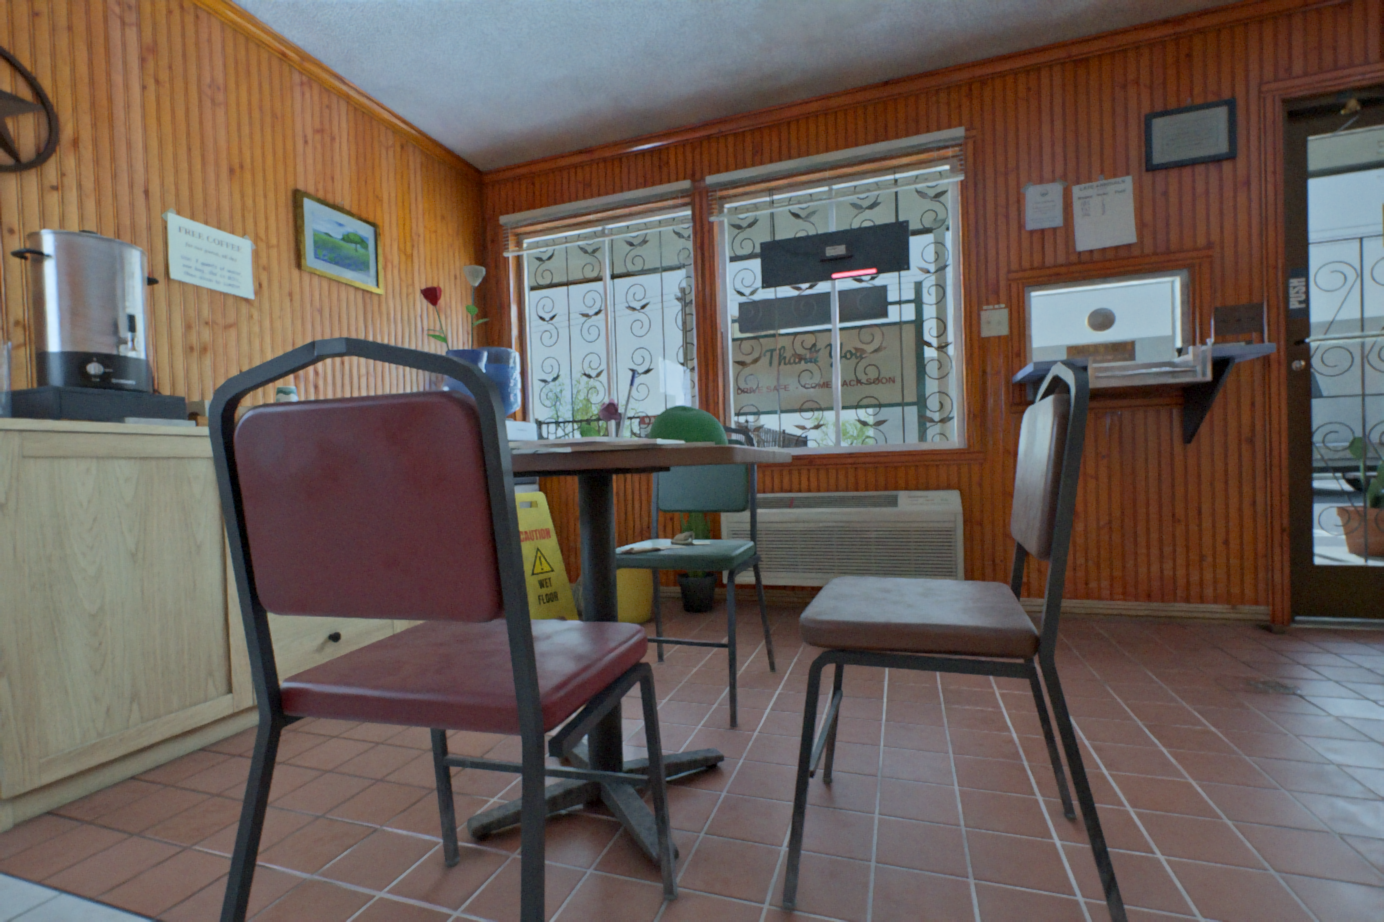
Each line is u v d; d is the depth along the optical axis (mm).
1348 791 1285
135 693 1528
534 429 3475
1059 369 1001
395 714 735
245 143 2339
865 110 2948
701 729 1697
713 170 3198
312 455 686
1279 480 2469
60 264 1577
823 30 2520
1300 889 1007
